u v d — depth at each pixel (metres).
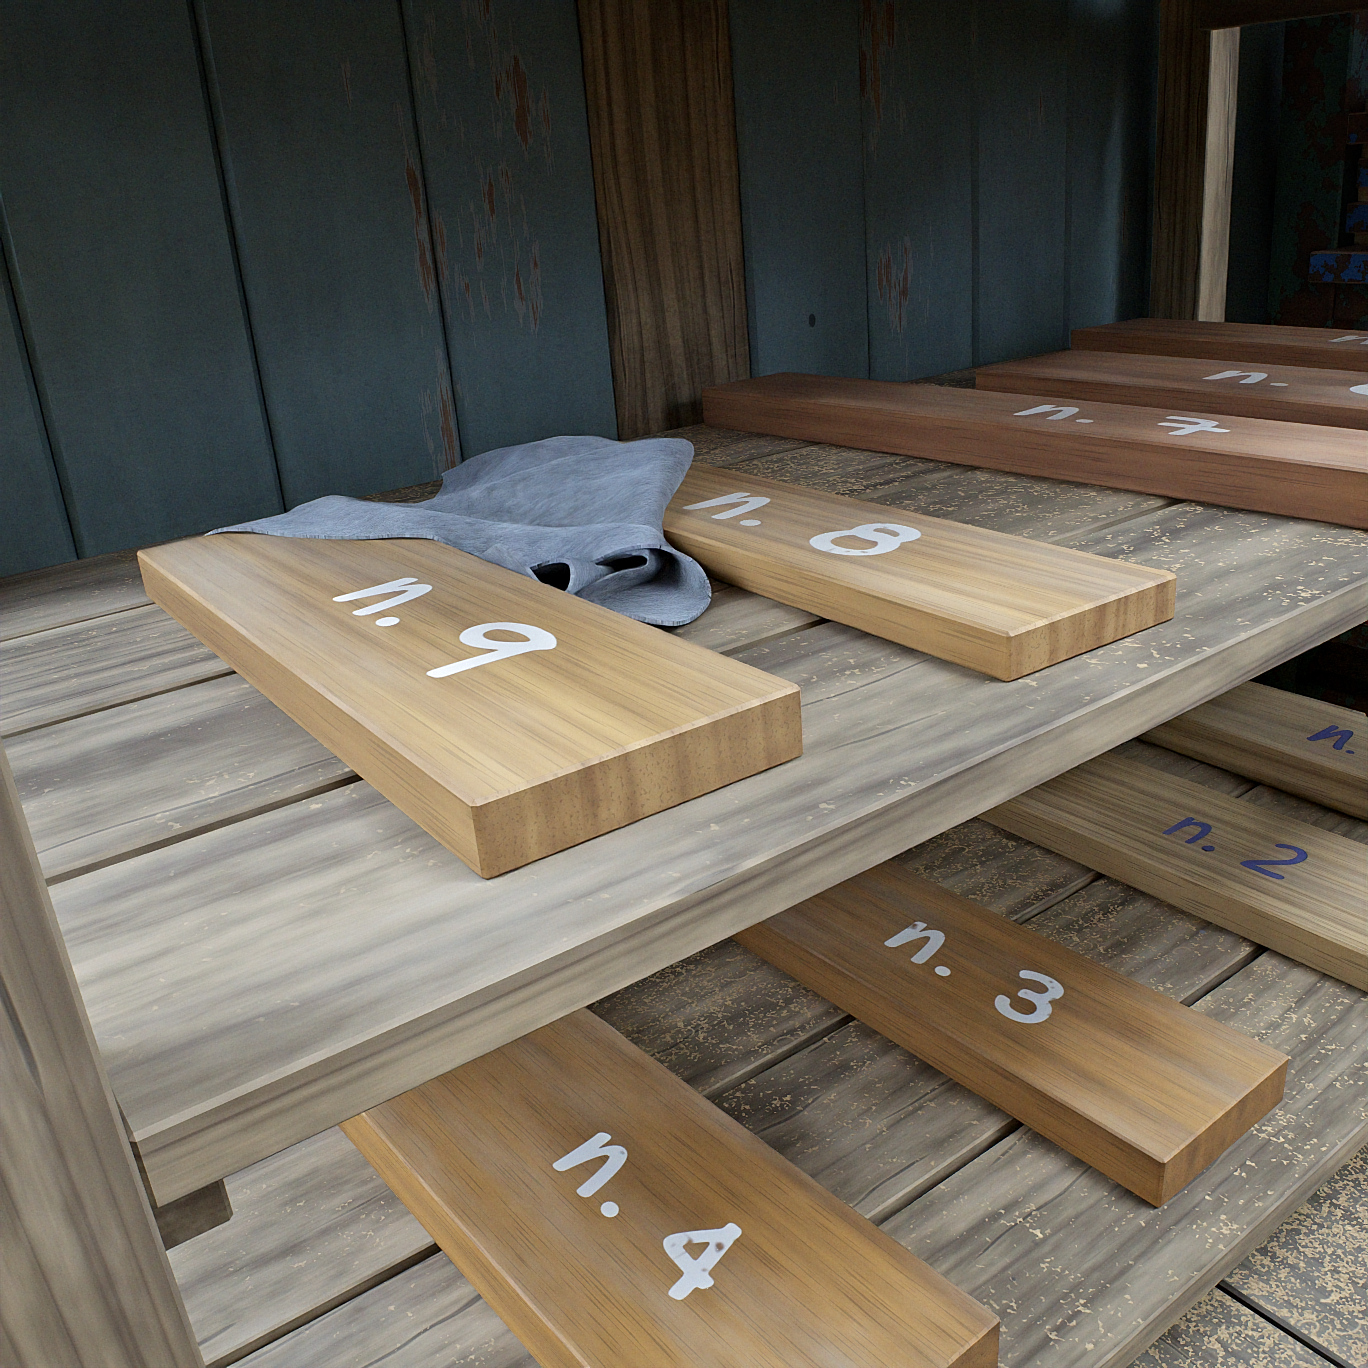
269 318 0.820
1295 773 1.092
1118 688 0.451
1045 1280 0.643
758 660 0.506
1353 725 1.130
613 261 0.960
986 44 1.126
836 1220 0.637
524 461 0.759
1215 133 1.214
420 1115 0.737
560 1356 0.590
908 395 0.884
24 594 0.695
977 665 0.473
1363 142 1.280
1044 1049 0.762
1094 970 0.832
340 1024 0.301
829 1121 0.770
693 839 0.373
